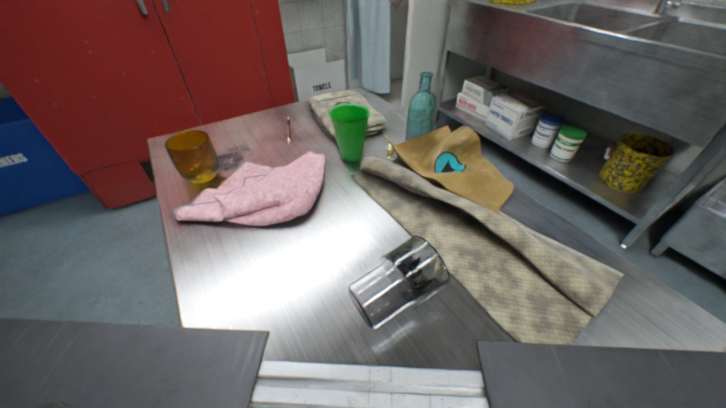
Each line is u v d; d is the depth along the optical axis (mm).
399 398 307
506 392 305
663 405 297
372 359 372
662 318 411
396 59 3067
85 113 1469
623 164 1568
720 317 1331
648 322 407
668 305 425
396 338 391
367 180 620
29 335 346
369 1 2306
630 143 1665
